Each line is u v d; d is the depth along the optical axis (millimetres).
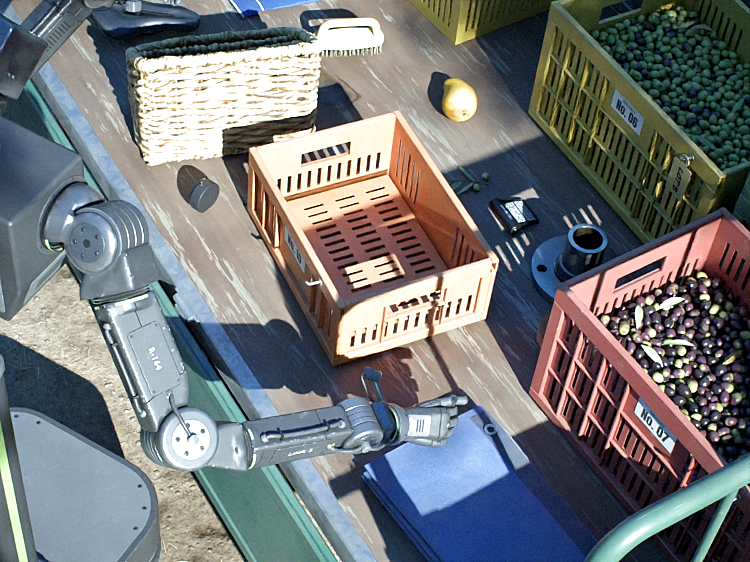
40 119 2952
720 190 2555
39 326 3363
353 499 2394
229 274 2687
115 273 2049
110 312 2057
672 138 2606
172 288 2688
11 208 2011
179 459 2091
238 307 2638
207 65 2687
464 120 2976
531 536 2306
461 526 2304
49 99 3006
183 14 3094
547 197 2878
